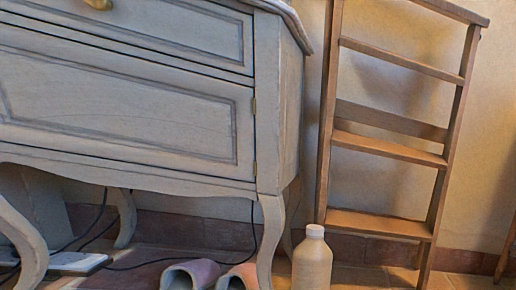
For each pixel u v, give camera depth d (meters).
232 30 0.497
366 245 1.121
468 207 1.173
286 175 0.698
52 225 0.775
